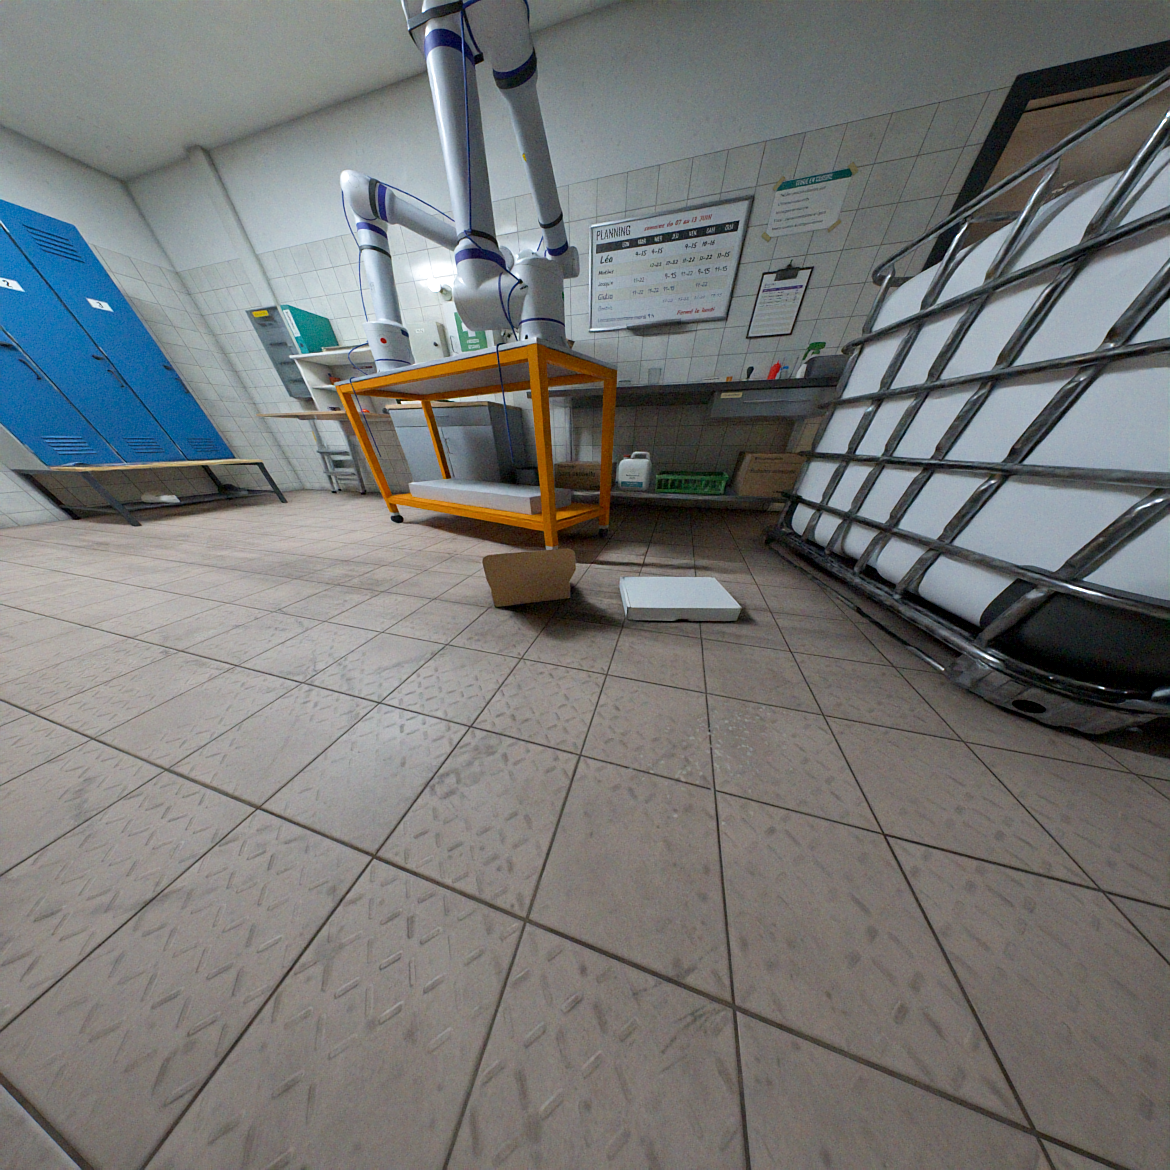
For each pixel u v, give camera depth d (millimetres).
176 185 1979
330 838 403
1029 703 601
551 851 388
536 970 301
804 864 375
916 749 513
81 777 477
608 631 835
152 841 400
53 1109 239
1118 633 472
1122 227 456
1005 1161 221
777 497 1672
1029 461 566
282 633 833
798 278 1525
